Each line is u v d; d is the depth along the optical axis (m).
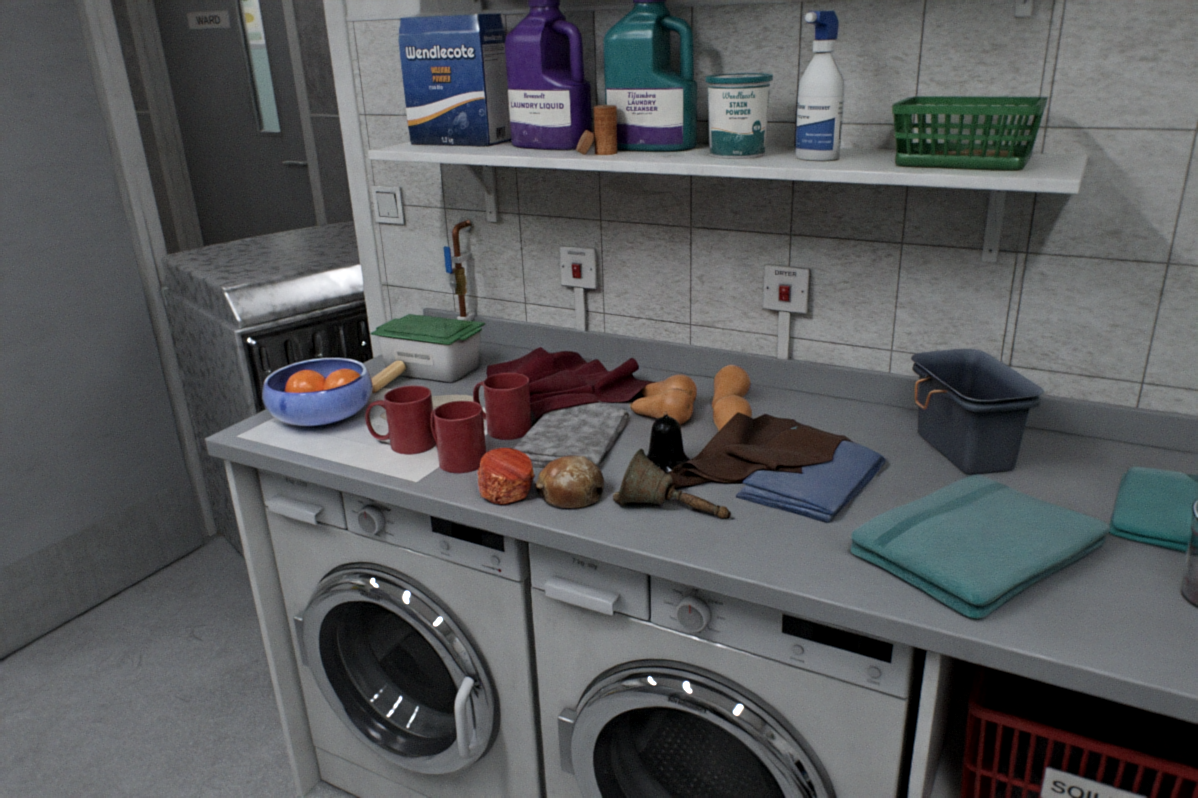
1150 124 1.349
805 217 1.650
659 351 1.875
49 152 2.388
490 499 1.385
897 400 1.666
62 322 2.493
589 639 1.462
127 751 2.173
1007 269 1.516
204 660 2.477
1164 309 1.427
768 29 1.563
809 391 1.745
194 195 4.527
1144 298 1.434
